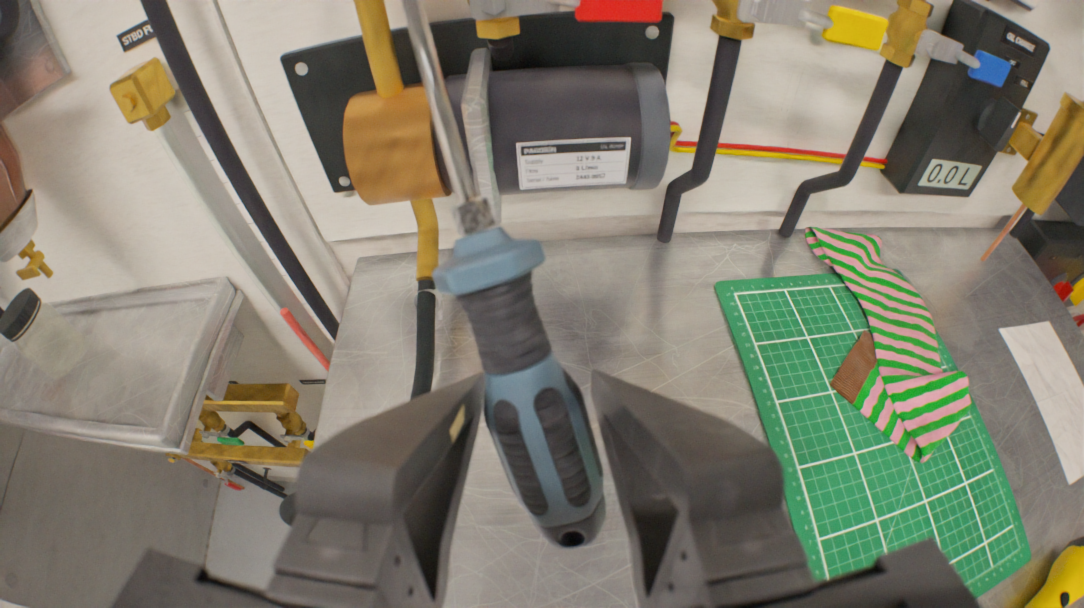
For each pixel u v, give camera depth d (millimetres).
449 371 305
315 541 60
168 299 390
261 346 498
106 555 578
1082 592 109
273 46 224
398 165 218
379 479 67
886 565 52
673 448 76
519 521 238
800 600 50
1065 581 123
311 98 250
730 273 354
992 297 322
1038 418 232
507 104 208
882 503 218
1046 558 158
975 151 262
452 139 112
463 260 111
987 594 161
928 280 341
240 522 999
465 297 115
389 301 349
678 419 91
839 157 314
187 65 193
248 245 356
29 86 173
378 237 387
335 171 300
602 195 353
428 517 98
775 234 384
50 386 317
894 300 320
